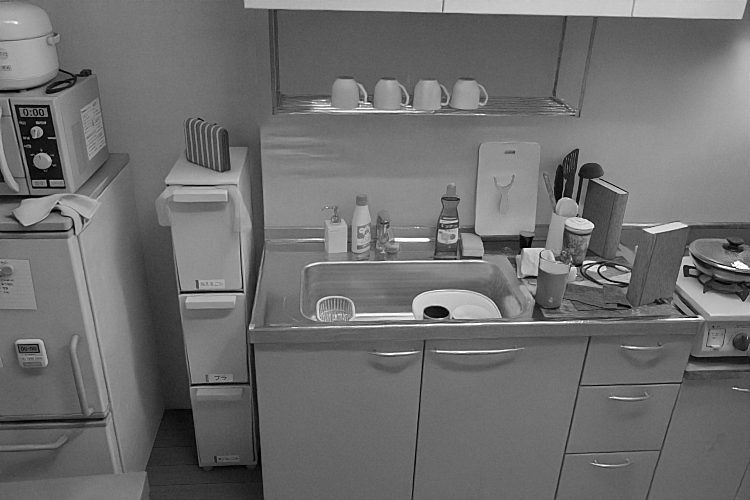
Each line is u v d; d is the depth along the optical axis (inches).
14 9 57.02
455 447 71.10
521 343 65.49
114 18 72.40
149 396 85.95
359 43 71.26
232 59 75.42
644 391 69.73
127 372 76.14
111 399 70.27
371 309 78.16
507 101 71.98
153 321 90.30
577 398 69.48
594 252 79.66
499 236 82.46
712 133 79.52
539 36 72.53
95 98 68.20
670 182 82.04
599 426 71.47
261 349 63.21
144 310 83.87
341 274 76.16
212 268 71.68
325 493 72.59
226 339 75.99
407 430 69.42
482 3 56.62
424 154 77.65
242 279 74.06
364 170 77.93
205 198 66.66
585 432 71.70
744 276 67.50
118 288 72.99
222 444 83.07
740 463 75.95
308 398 66.39
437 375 66.43
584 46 73.45
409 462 71.53
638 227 83.51
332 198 79.21
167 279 87.55
